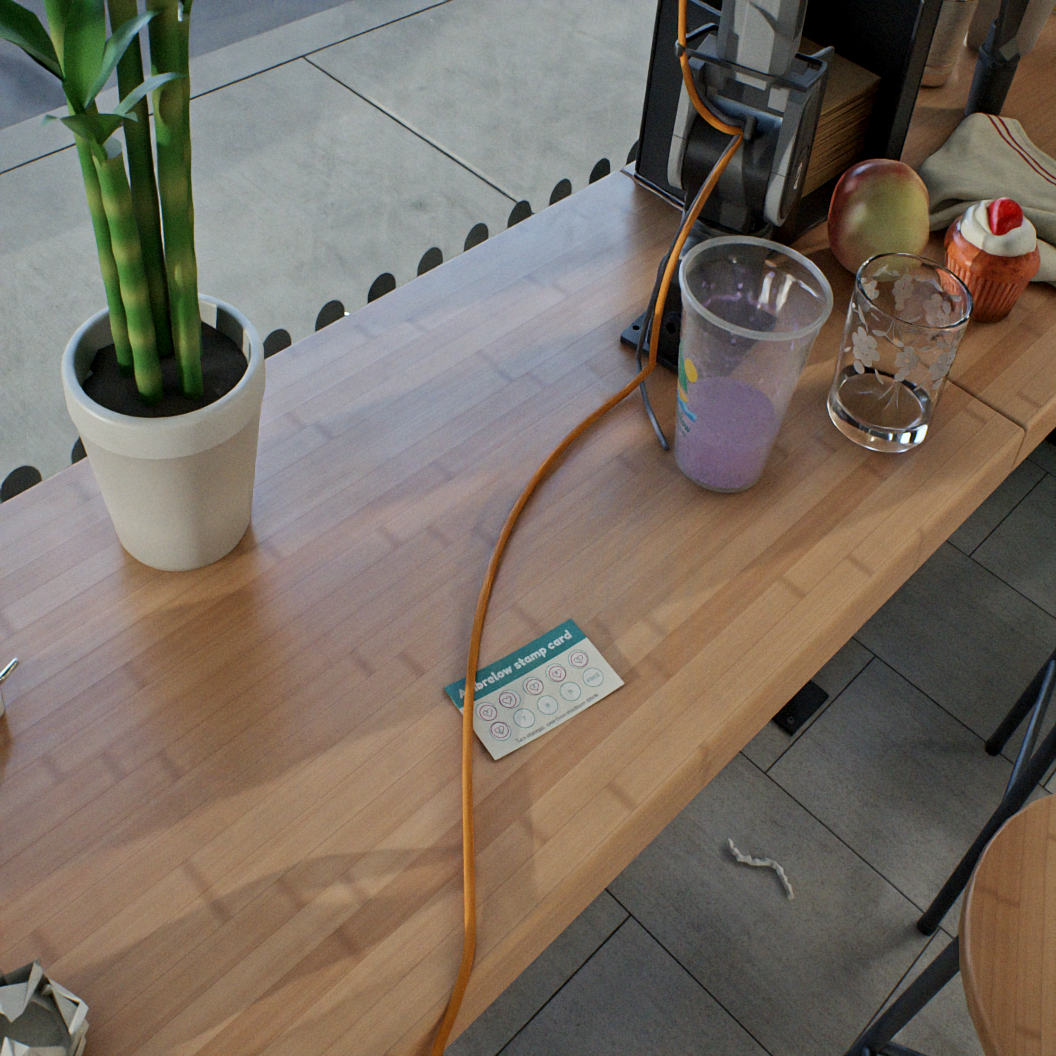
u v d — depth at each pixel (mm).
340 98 3035
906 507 821
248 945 582
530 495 797
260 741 657
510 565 756
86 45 541
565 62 3261
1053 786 1861
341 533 761
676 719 690
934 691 1963
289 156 2840
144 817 621
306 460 800
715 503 807
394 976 578
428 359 879
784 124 793
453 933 595
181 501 685
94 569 725
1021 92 1243
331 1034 558
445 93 3095
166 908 590
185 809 626
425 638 713
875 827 1787
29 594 708
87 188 615
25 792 624
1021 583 2138
